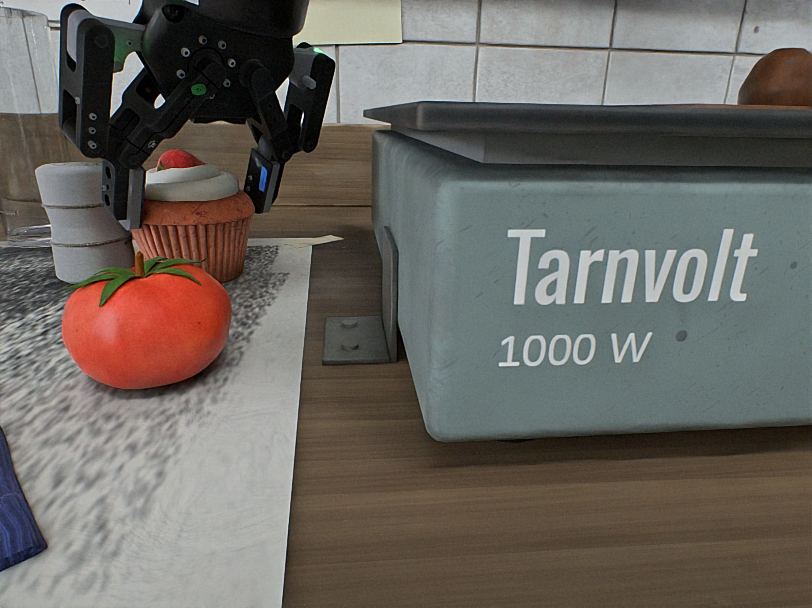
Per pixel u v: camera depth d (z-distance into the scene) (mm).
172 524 136
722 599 119
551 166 129
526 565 127
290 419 183
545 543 134
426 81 588
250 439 171
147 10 236
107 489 148
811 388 153
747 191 130
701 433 182
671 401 149
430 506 146
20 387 200
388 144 261
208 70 252
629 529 139
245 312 279
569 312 136
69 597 115
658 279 135
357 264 377
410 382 213
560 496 151
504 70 593
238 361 225
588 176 126
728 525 141
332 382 211
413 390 207
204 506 142
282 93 576
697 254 134
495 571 125
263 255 390
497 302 132
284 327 261
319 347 242
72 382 204
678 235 132
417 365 161
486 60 588
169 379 191
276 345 241
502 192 123
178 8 235
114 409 187
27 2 520
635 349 141
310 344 245
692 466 165
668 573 126
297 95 324
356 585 121
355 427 181
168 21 234
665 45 603
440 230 127
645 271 134
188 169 300
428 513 143
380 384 211
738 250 135
